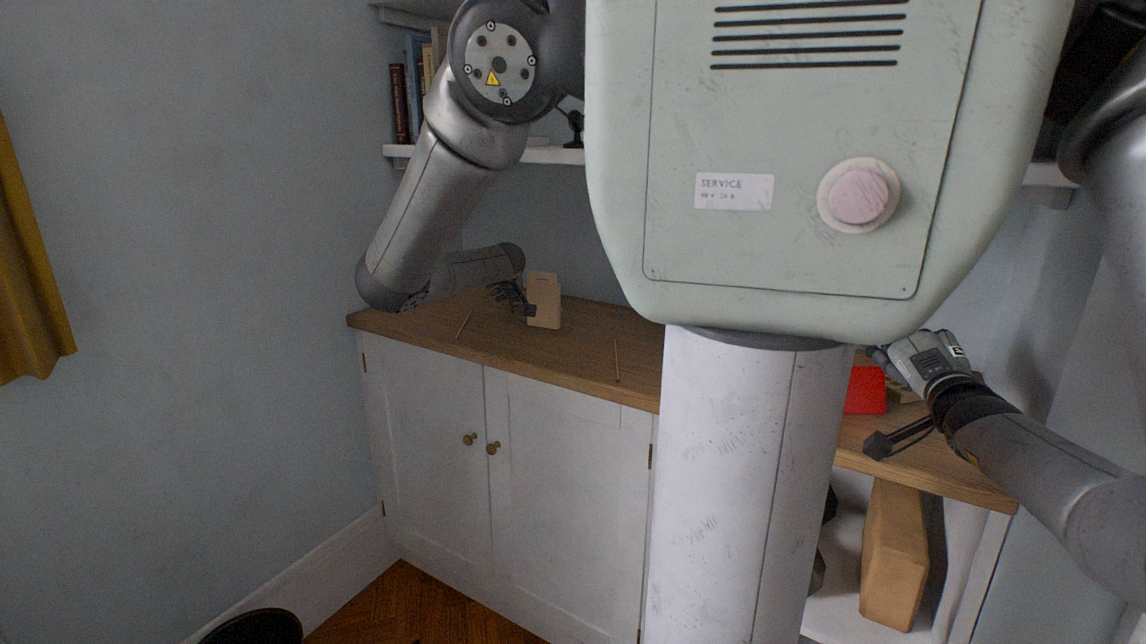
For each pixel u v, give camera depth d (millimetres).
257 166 1019
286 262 1101
